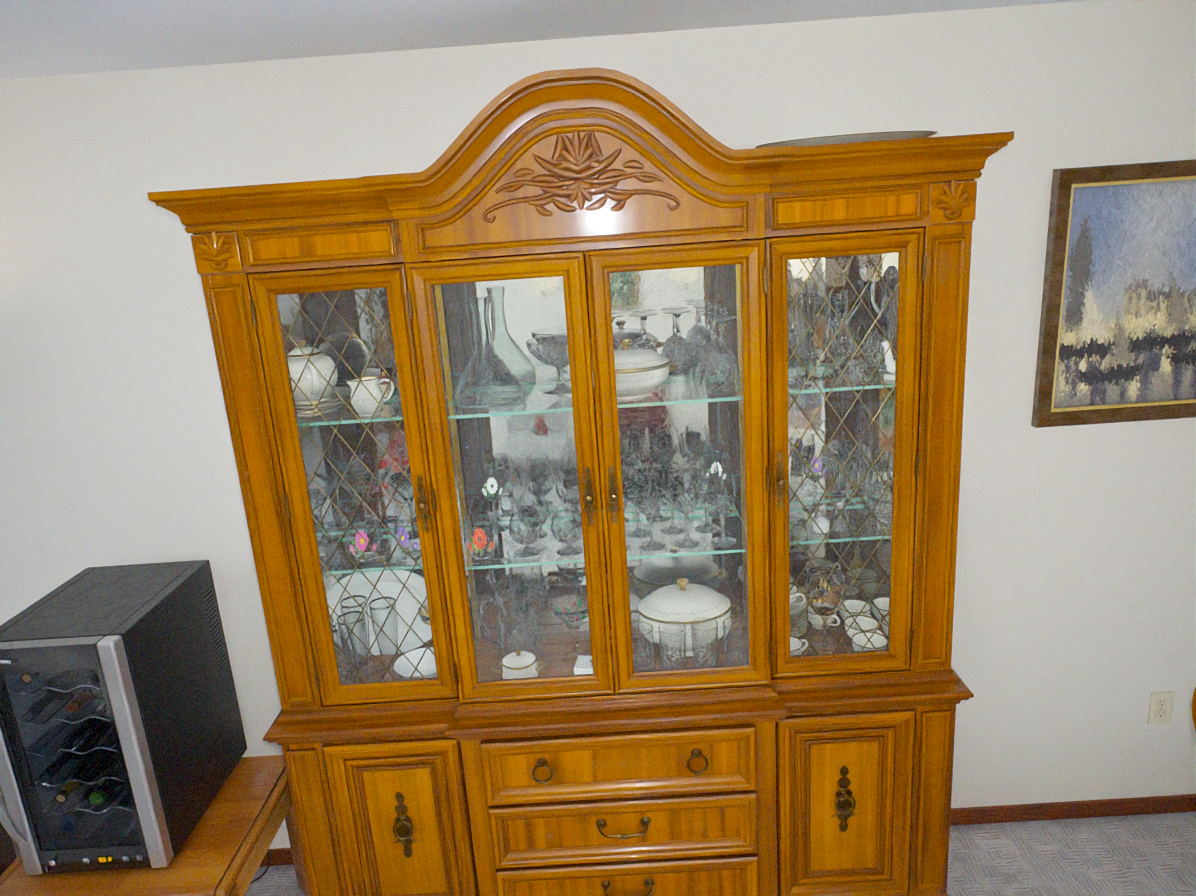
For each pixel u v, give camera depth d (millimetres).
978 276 2268
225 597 2507
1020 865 2536
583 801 2175
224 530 2451
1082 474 2416
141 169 2187
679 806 2167
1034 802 2706
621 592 2070
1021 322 2301
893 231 1874
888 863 2263
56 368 2324
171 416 2361
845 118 2161
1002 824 2707
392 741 2157
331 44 1999
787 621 2132
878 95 2147
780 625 2127
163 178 2193
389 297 1915
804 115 2159
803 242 1879
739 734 2107
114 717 1970
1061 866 2522
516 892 2250
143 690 2027
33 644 1937
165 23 1720
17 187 2198
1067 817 2707
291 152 2178
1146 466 2410
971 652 2564
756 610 2084
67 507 2430
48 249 2240
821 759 2180
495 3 1742
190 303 2278
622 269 1872
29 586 2495
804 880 2276
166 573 2312
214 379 2334
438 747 2154
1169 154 2187
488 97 2145
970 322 2300
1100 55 2124
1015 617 2534
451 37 2012
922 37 2112
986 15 2099
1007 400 2358
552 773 2135
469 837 2224
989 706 2613
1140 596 2517
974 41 2115
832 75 2134
